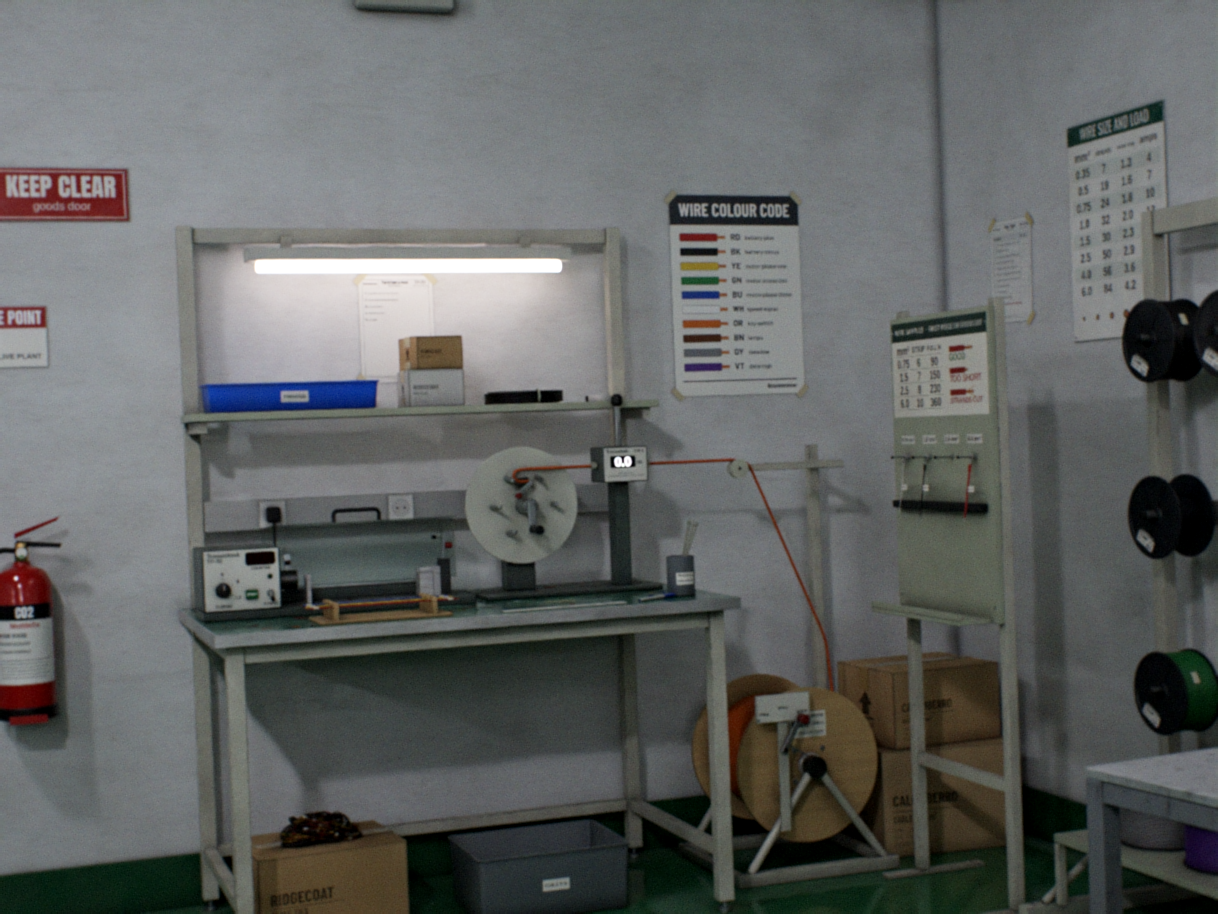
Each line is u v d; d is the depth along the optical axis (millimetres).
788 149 5333
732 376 5266
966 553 4439
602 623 4349
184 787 4725
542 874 4460
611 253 5043
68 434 4624
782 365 5322
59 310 4617
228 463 4765
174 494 4716
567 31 5093
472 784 4996
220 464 4758
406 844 4439
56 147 4614
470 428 4995
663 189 5195
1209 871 3822
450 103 4975
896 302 5458
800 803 4798
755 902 4548
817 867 4760
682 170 5215
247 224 4782
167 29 4711
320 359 4850
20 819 4583
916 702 4755
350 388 4597
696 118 5230
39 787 4599
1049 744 5075
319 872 4343
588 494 5022
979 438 4359
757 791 4754
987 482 4334
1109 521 4765
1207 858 3825
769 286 5308
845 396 5398
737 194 5275
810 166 5358
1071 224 4866
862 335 5418
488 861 4410
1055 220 4944
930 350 4564
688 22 5222
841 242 5393
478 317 5003
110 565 4660
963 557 4453
